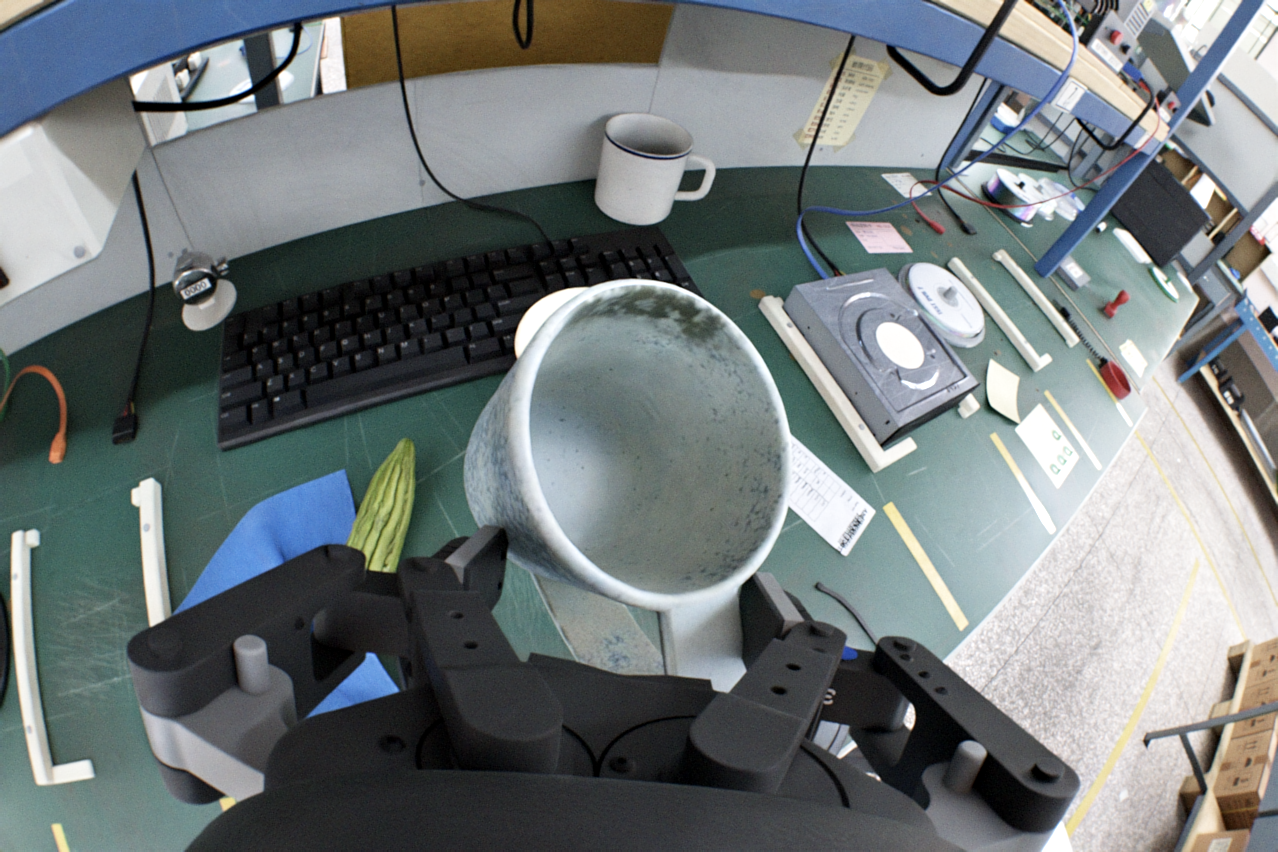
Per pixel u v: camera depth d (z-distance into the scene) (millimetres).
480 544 119
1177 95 467
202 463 274
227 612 53
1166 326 954
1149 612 1444
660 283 144
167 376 293
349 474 314
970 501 455
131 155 109
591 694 68
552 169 523
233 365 302
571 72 432
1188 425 2355
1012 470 495
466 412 368
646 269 481
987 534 439
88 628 175
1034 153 1446
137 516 233
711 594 127
